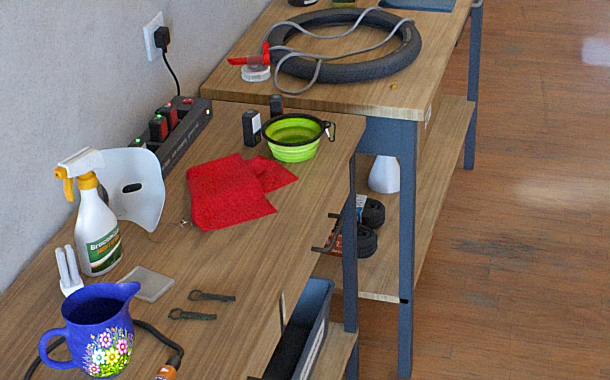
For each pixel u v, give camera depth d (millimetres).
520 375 2724
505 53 4447
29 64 1681
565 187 3507
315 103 2318
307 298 2386
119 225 1816
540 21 4729
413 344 2848
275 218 1815
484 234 3288
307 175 1936
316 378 2286
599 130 3835
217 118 2147
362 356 2814
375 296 2606
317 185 1904
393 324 2924
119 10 1970
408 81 2370
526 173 3595
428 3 2751
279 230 1782
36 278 1691
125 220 1829
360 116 2129
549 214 3370
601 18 4730
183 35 2288
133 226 1812
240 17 2634
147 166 1805
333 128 2090
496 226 3323
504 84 4193
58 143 1805
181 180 1939
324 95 2327
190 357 1509
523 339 2847
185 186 1920
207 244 1755
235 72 2449
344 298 2362
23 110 1680
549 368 2743
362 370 2766
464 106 3449
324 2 2807
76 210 1901
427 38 2573
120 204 1830
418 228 2842
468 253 3203
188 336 1549
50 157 1784
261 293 1632
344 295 2357
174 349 1525
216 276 1676
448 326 2907
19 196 1701
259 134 2036
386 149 2363
